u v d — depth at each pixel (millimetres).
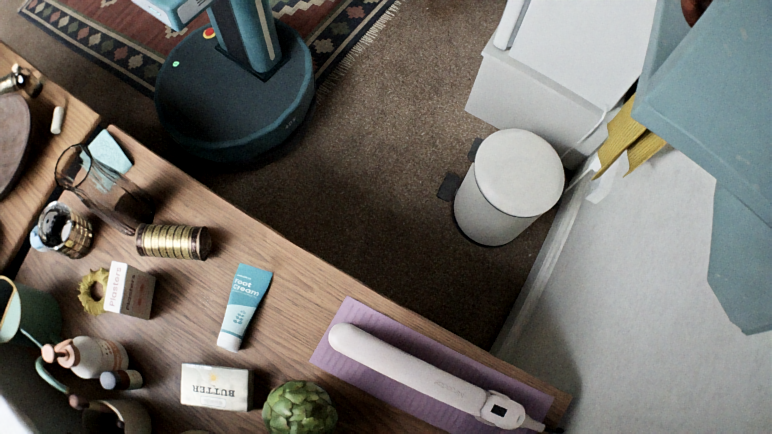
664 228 682
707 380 367
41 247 631
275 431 520
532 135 1196
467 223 1380
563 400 616
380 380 622
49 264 657
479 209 1243
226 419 597
